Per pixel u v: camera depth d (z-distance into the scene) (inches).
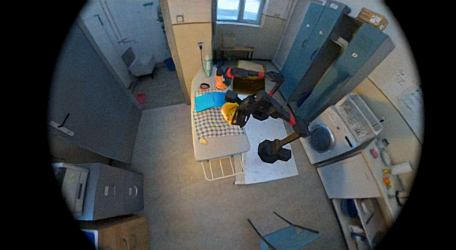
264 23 87.91
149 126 62.58
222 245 35.63
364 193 30.25
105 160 41.21
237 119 16.65
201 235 37.03
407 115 23.26
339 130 42.38
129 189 33.95
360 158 33.77
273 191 52.18
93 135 27.59
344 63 37.47
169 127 64.54
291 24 82.73
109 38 42.89
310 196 51.31
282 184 54.58
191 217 40.91
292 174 31.40
